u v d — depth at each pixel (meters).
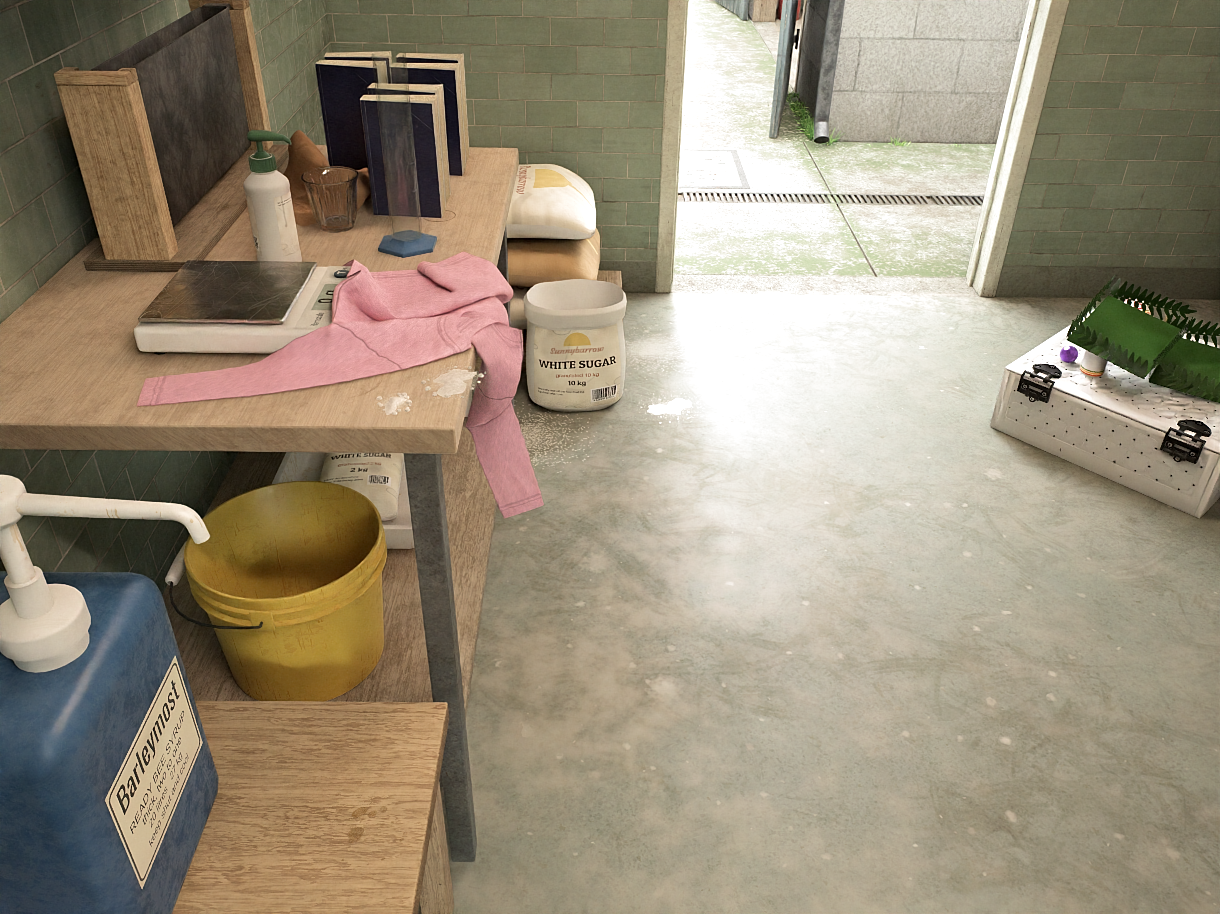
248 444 1.092
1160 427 2.282
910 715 1.799
